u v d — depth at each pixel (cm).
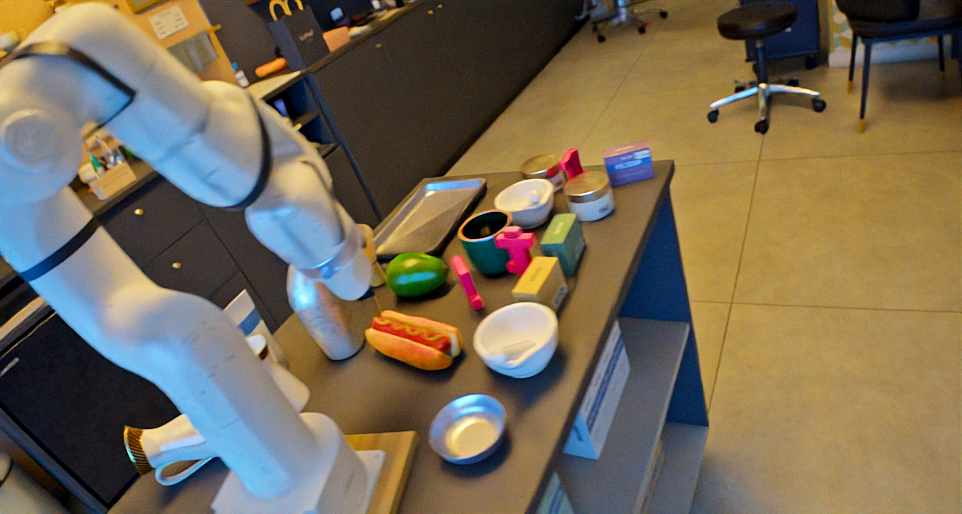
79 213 49.0
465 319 81.0
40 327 156.9
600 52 428.0
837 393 138.3
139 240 182.7
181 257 195.4
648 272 112.8
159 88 41.5
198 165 45.4
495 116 381.1
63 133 36.3
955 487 108.9
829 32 275.9
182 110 43.1
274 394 51.7
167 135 43.1
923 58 261.0
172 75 42.5
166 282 190.7
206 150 45.1
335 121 255.6
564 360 68.2
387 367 77.9
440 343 71.2
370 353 81.7
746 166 236.5
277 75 259.2
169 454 68.5
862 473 119.7
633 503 88.1
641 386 106.5
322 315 77.8
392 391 73.6
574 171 96.6
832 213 194.2
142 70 40.3
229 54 260.0
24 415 152.3
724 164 243.4
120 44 38.9
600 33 470.7
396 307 89.3
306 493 52.1
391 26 286.5
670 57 371.6
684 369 124.9
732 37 245.8
